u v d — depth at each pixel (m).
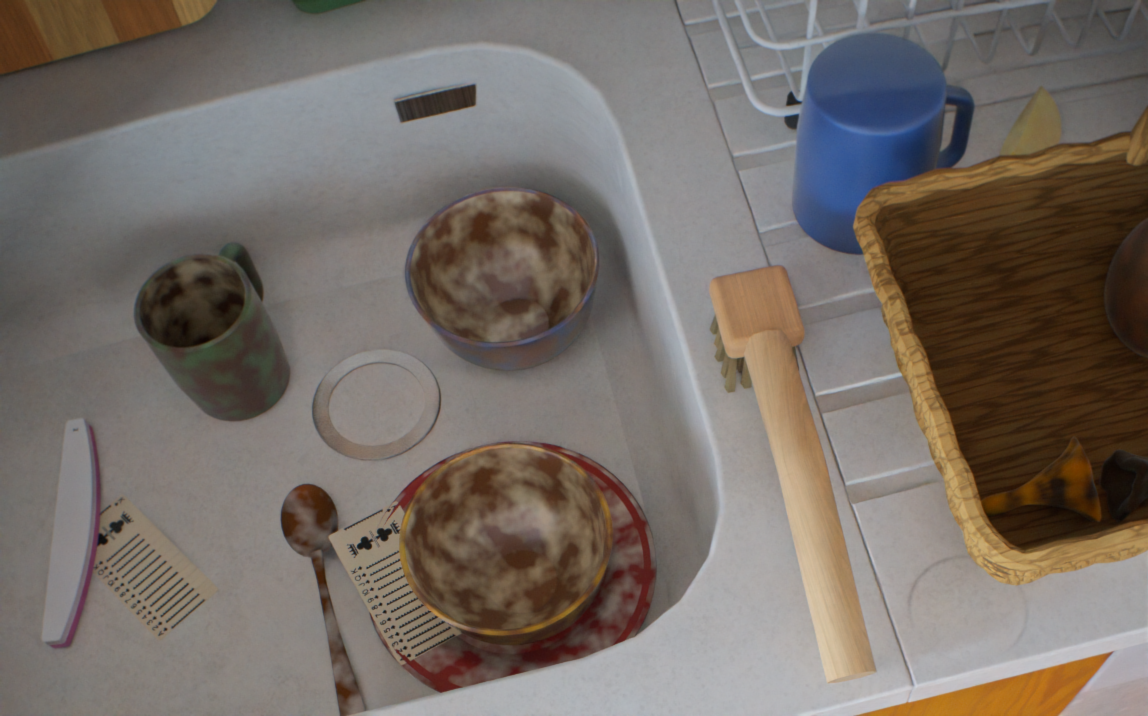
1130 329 0.628
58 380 0.877
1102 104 0.729
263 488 0.839
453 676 0.767
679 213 0.709
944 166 0.698
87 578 0.813
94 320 0.884
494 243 0.863
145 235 0.838
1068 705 0.790
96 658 0.798
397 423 0.853
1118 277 0.626
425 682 0.766
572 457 0.818
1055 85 0.735
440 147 0.836
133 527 0.830
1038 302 0.670
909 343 0.570
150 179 0.795
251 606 0.808
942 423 0.554
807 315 0.685
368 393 0.863
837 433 0.655
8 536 0.833
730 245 0.700
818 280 0.690
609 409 0.852
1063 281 0.670
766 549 0.632
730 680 0.607
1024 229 0.640
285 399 0.863
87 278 0.858
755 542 0.634
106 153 0.766
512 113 0.812
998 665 0.606
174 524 0.831
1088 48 0.746
